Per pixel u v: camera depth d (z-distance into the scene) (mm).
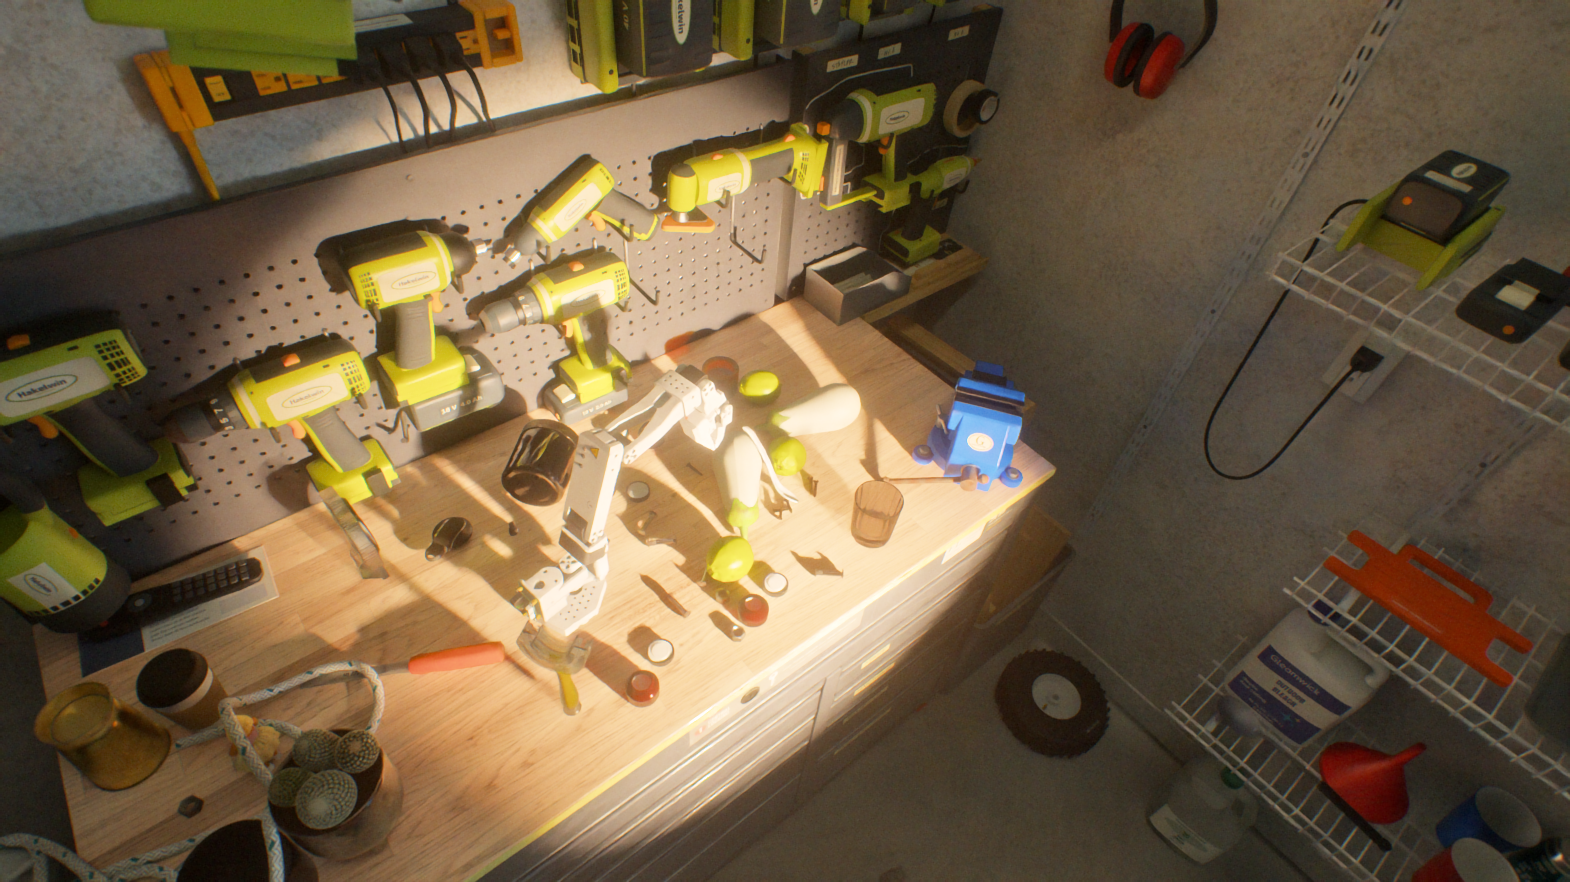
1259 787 1744
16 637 1032
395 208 958
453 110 858
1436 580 1272
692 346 1443
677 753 1013
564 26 995
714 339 1460
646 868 1262
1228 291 1342
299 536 1107
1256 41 1157
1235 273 1307
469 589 1067
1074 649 2027
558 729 944
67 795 860
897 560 1145
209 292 884
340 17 451
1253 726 1443
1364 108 1089
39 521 852
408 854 842
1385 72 1055
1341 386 1244
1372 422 1249
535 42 985
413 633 1017
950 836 1740
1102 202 1456
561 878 1032
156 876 795
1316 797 1635
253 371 939
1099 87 1370
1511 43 950
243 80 787
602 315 1274
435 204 987
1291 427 1354
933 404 1377
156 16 419
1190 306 1406
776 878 1660
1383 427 1239
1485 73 979
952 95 1472
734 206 1311
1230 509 1513
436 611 1041
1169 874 1715
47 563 864
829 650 1155
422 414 1066
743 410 1337
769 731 1215
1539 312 872
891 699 1608
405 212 969
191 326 894
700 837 1336
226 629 1004
